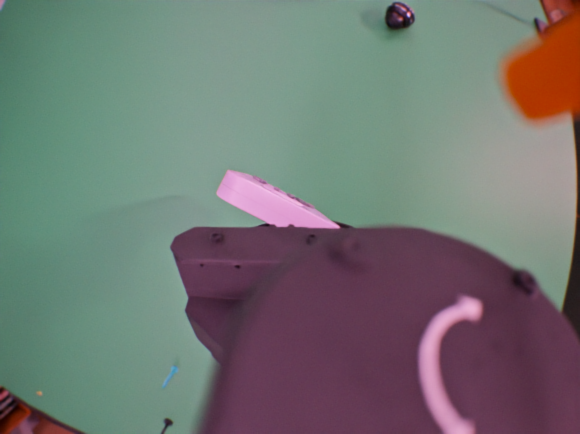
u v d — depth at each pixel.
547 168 0.384
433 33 0.362
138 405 0.412
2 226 0.378
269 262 0.103
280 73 0.367
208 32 0.359
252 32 0.360
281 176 0.380
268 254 0.106
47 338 0.400
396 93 0.372
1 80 0.346
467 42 0.363
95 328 0.397
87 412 0.417
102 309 0.394
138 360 0.403
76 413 0.418
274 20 0.359
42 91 0.357
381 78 0.369
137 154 0.374
